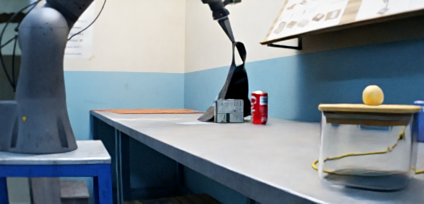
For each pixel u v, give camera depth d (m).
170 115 1.811
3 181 1.054
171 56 2.801
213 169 0.512
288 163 0.495
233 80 1.440
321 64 1.380
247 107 1.506
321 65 1.380
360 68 1.182
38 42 0.864
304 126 1.157
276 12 1.664
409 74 0.978
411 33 0.959
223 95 1.383
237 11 2.027
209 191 2.405
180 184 2.782
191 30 2.708
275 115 1.689
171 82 2.809
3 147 0.875
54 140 0.906
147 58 2.716
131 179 2.685
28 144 0.865
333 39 1.308
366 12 0.946
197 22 2.595
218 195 2.272
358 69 1.191
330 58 1.329
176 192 2.851
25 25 0.869
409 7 0.787
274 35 1.397
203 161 0.546
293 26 1.300
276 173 0.429
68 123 0.983
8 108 0.894
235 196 2.058
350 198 0.304
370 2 0.954
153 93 2.747
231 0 1.408
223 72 2.203
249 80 1.914
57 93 0.939
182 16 2.829
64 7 0.994
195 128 1.067
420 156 0.502
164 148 0.736
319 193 0.329
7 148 0.876
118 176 1.464
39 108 0.896
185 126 1.136
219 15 1.390
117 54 2.612
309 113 1.455
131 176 2.685
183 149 0.634
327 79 1.349
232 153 0.591
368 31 1.135
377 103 0.350
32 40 0.860
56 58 0.910
